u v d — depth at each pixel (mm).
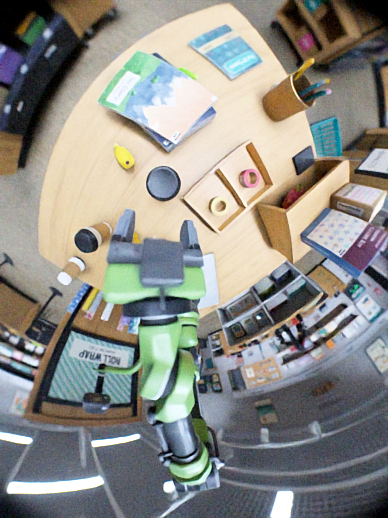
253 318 1668
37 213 467
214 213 264
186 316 350
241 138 171
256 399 1649
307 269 2146
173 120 111
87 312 391
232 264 445
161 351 68
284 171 229
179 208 274
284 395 1328
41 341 1214
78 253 274
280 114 100
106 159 151
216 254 397
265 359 2249
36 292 1021
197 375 211
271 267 515
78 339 360
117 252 76
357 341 848
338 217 156
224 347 2791
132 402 321
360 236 104
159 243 74
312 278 2072
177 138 137
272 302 1372
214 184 240
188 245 126
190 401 58
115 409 241
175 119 110
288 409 1024
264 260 469
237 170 221
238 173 227
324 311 1815
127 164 144
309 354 1571
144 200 240
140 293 74
